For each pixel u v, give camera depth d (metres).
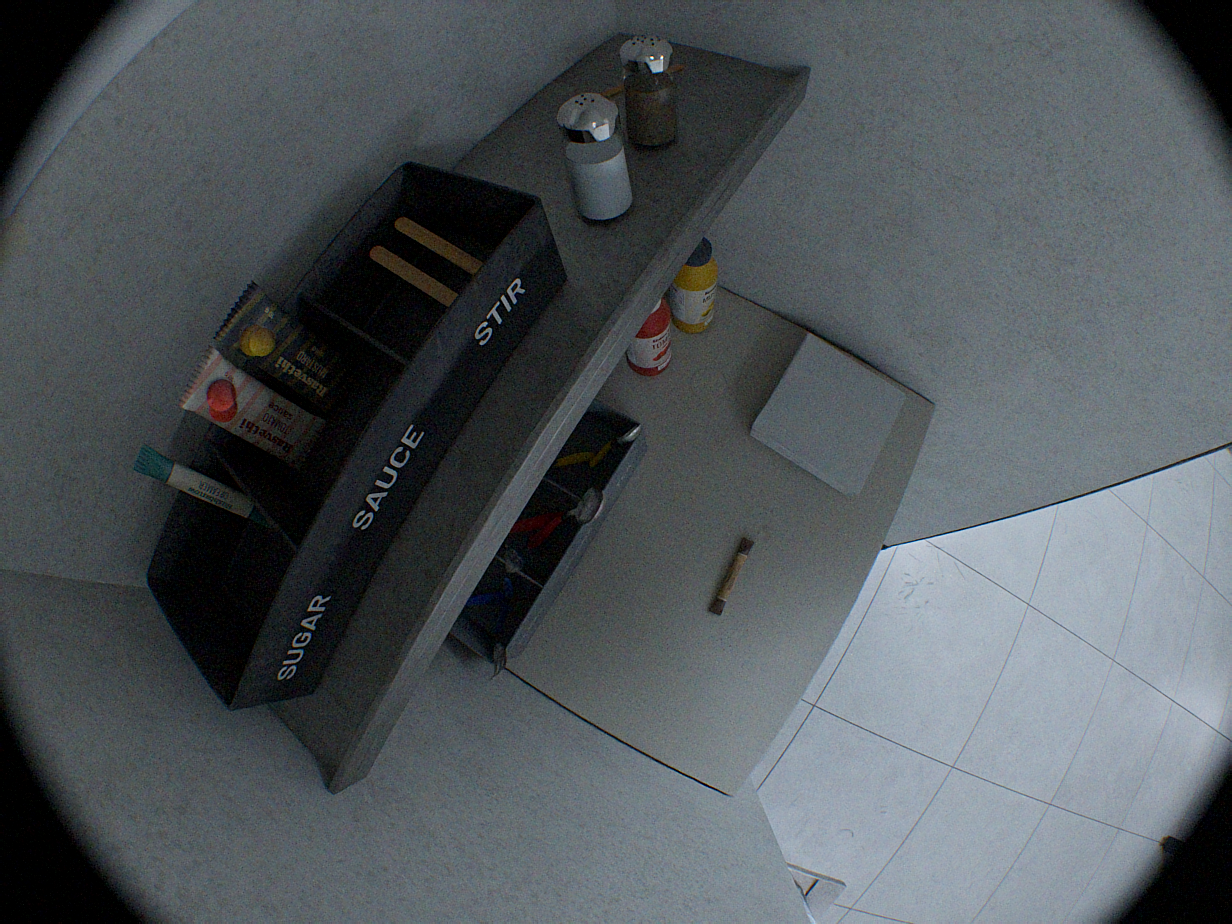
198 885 0.082
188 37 0.101
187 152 0.140
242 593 0.239
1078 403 0.427
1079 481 0.530
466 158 0.323
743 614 0.594
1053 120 0.210
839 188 0.429
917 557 1.434
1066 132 0.210
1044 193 0.270
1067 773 1.086
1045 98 0.201
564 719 0.546
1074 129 0.202
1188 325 0.232
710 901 0.267
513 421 0.257
